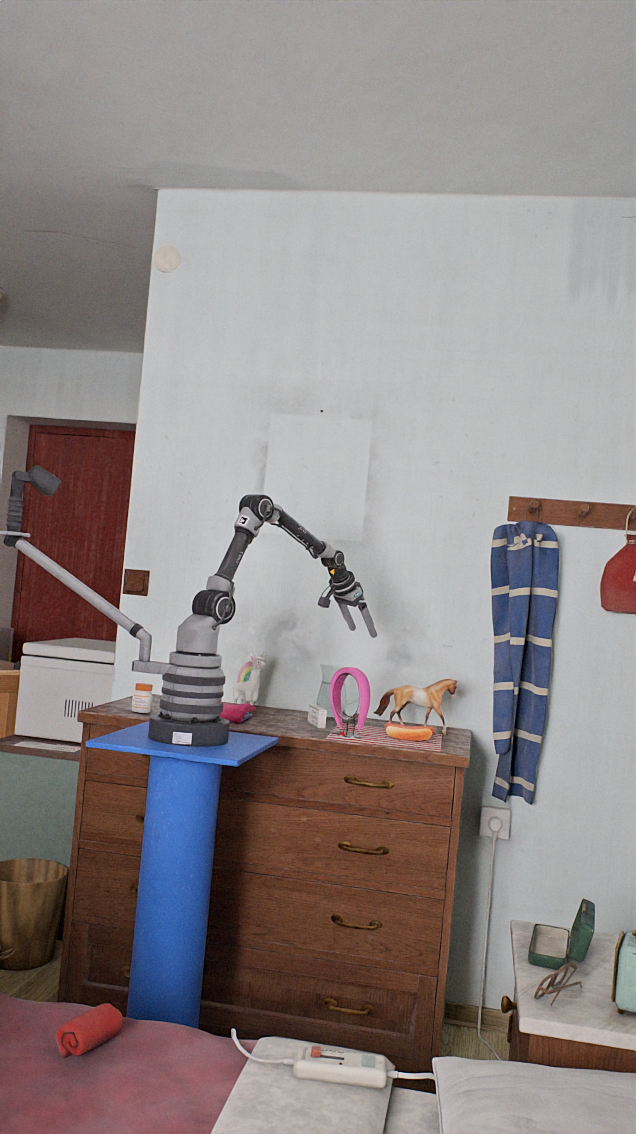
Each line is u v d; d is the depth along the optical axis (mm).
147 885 2031
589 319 2780
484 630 2801
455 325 2842
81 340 5161
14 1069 1336
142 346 5178
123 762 2474
